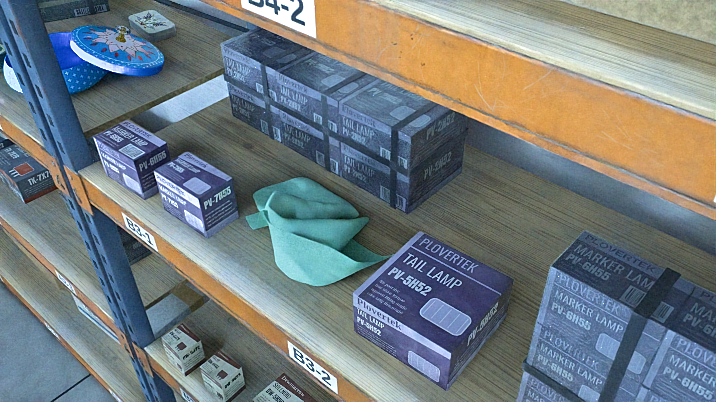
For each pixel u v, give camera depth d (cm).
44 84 93.7
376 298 73.3
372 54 44.3
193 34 140.9
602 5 38.9
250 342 134.1
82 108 118.1
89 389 197.9
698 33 36.0
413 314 71.5
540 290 83.3
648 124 33.2
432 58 40.8
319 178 101.6
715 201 32.8
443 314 71.4
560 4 40.4
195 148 108.2
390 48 42.9
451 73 40.4
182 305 175.9
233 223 93.7
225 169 103.7
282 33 49.6
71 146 101.2
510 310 80.8
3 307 223.3
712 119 31.1
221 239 91.2
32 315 220.4
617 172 35.6
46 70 93.1
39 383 199.8
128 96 121.2
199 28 143.1
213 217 90.3
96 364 188.0
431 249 79.3
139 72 121.7
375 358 75.5
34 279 214.0
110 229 113.9
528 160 105.8
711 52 35.3
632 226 92.4
